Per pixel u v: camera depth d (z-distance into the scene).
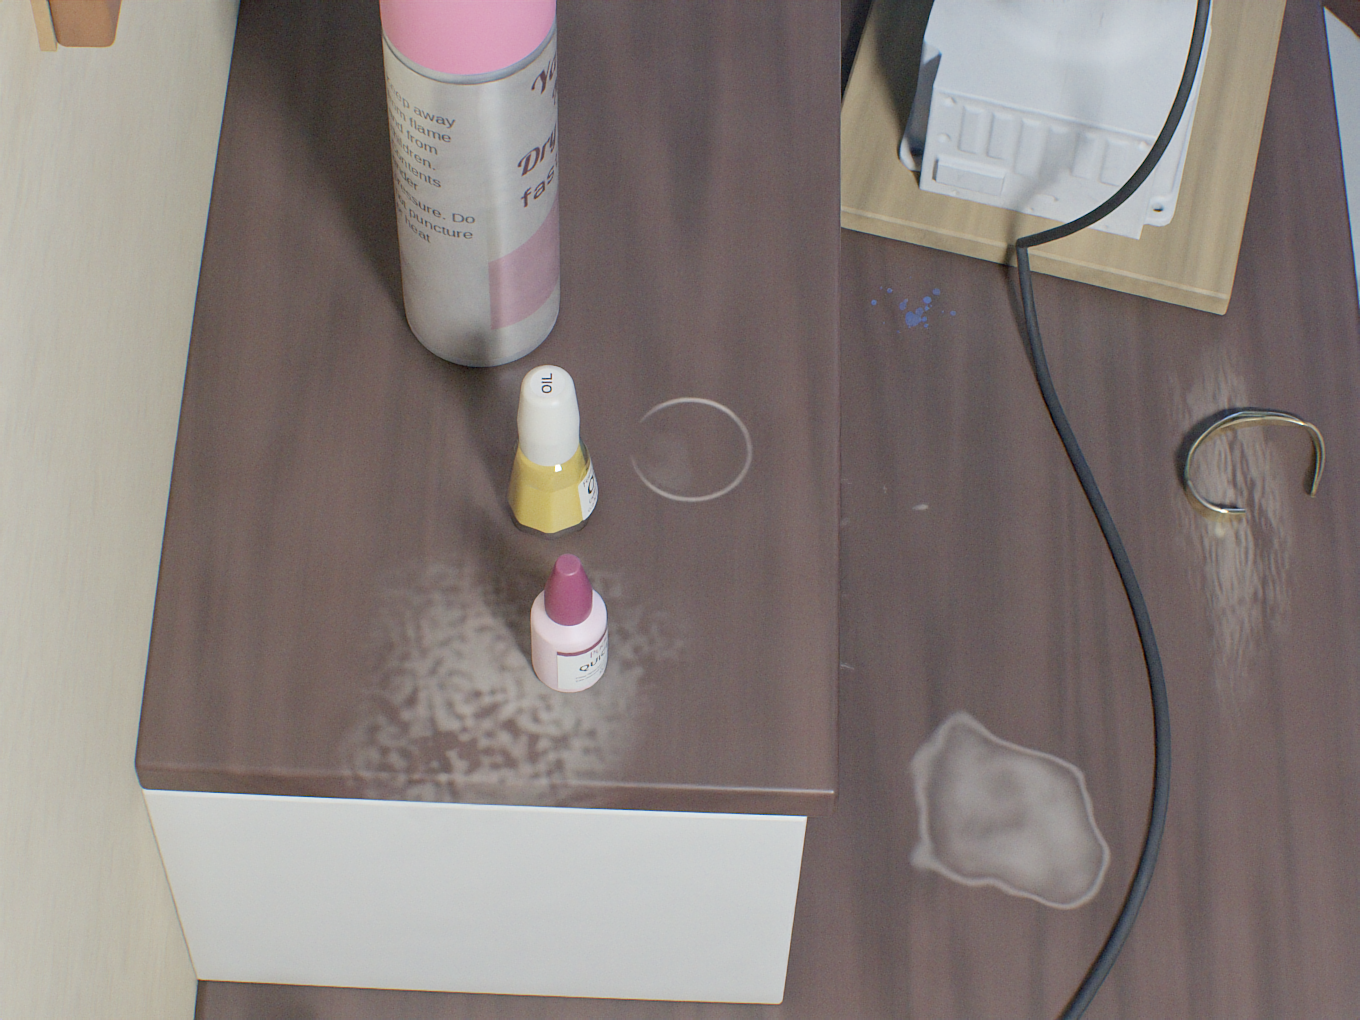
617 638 1.098
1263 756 1.296
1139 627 1.323
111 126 0.976
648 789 1.069
